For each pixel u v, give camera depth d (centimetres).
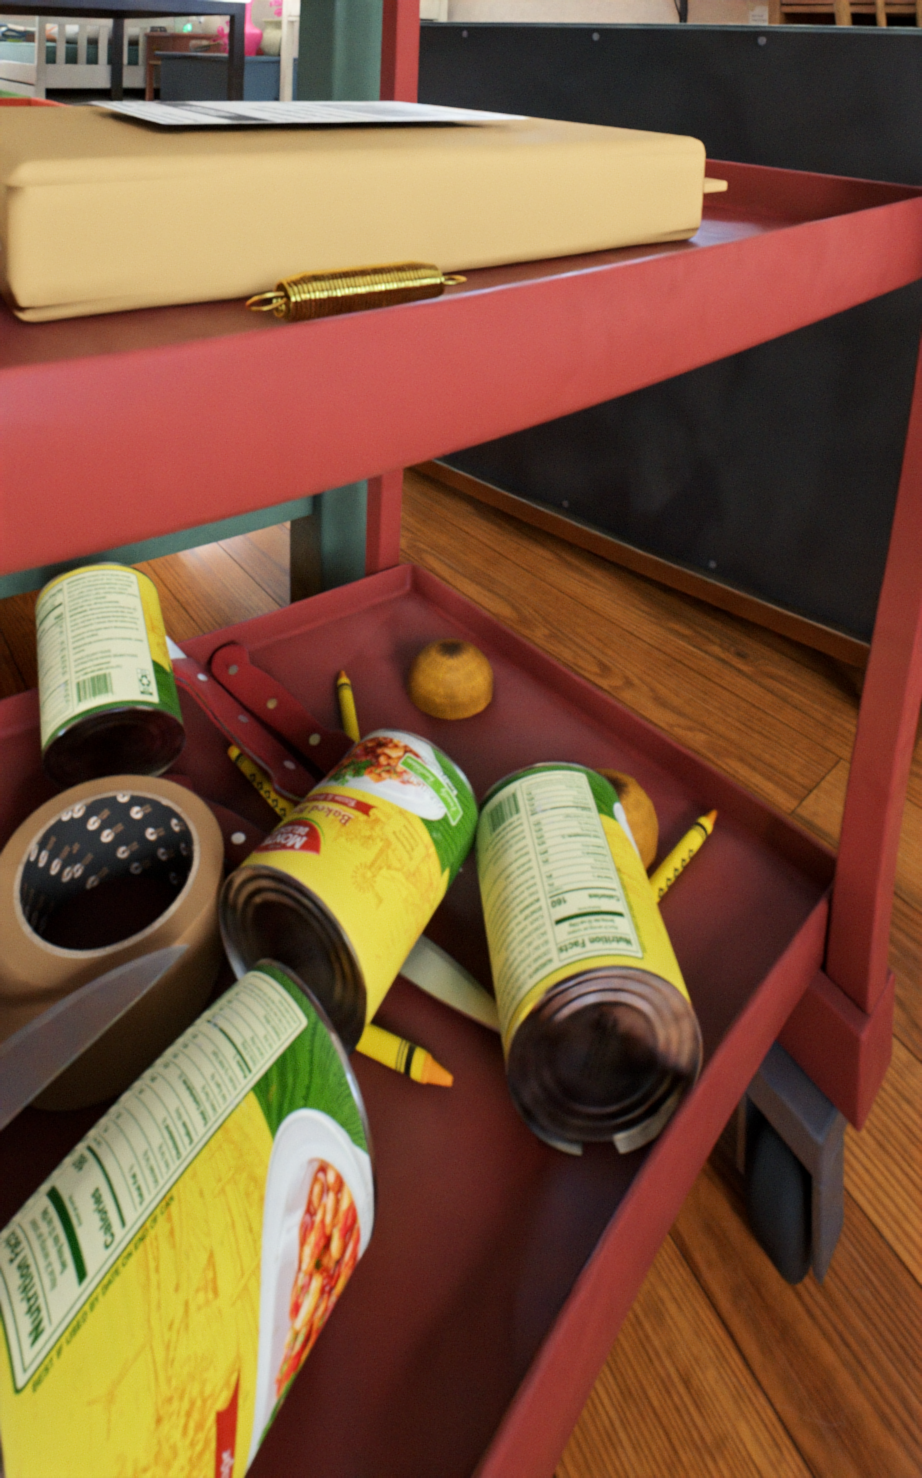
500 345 18.5
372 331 16.4
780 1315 33.7
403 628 59.6
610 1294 25.2
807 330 71.2
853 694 67.8
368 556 64.7
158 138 27.6
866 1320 33.9
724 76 76.8
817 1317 33.8
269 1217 22.6
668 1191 27.4
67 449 12.9
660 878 37.9
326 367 15.8
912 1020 43.1
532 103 92.4
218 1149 23.1
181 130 30.4
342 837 32.8
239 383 14.7
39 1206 22.5
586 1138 28.7
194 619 77.9
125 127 30.7
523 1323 25.1
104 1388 19.9
